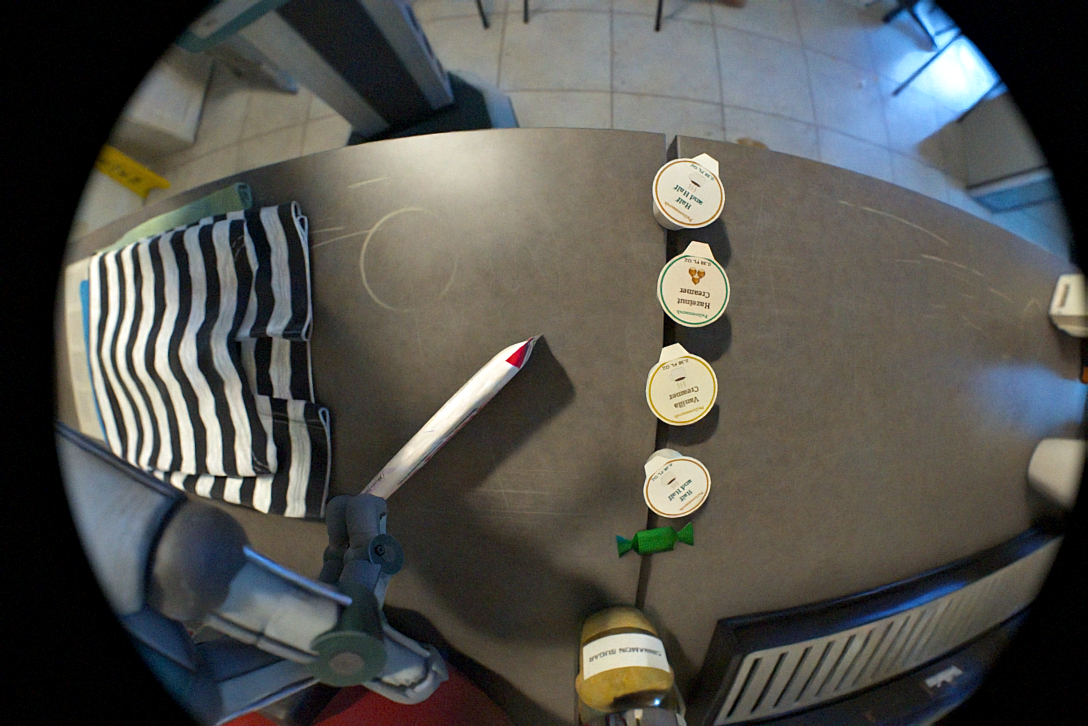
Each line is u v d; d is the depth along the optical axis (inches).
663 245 7.02
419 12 35.71
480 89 29.23
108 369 5.67
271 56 14.68
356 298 7.21
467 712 6.46
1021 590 7.43
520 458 7.72
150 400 6.22
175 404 6.39
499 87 38.09
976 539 8.34
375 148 6.68
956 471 7.85
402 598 8.44
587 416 7.57
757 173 6.73
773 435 7.62
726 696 7.34
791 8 34.66
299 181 6.76
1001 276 6.87
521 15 36.13
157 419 6.39
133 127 26.18
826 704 9.55
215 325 6.32
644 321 7.26
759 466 7.74
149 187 36.71
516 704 9.16
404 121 28.96
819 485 7.83
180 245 5.75
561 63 37.52
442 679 2.47
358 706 4.79
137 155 33.10
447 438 6.34
